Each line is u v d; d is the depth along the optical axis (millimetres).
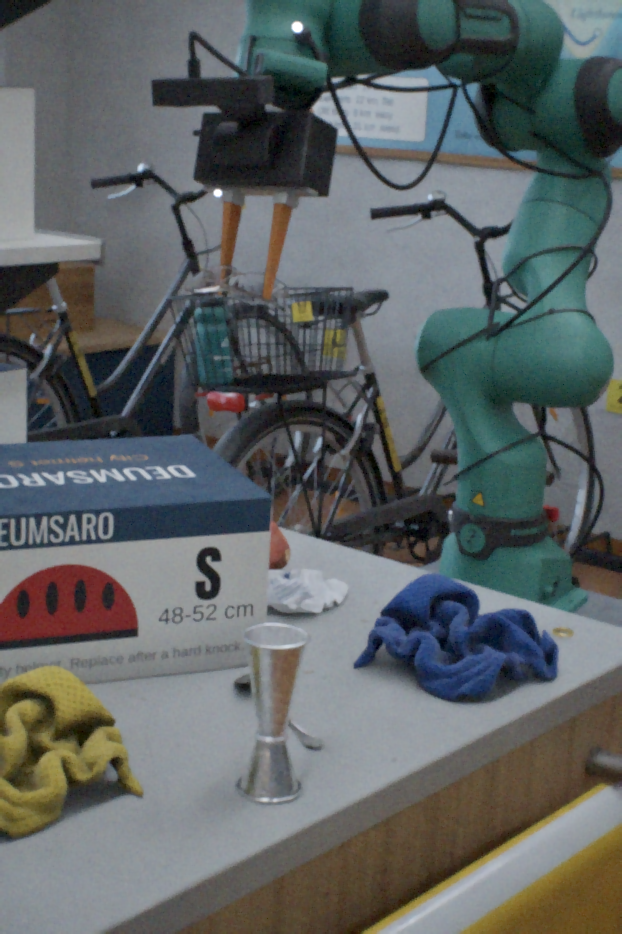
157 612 1202
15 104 1591
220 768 1062
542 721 1210
